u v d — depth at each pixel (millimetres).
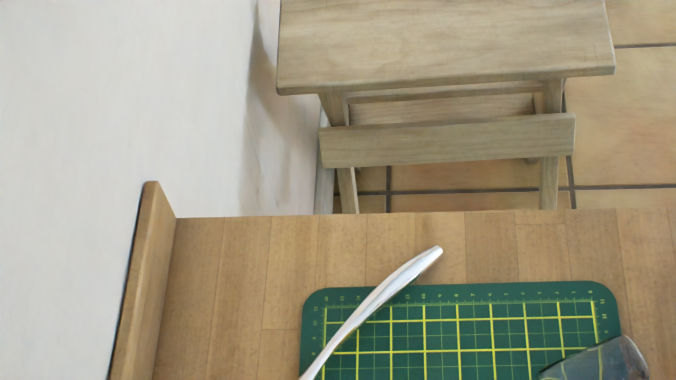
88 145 674
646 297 754
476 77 1161
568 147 1247
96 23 696
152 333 759
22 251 568
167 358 765
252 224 825
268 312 778
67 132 638
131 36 772
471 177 1902
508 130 1232
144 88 801
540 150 1251
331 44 1207
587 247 782
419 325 756
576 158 1903
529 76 1160
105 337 697
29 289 576
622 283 762
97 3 699
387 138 1246
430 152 1258
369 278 786
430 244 798
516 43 1179
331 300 776
